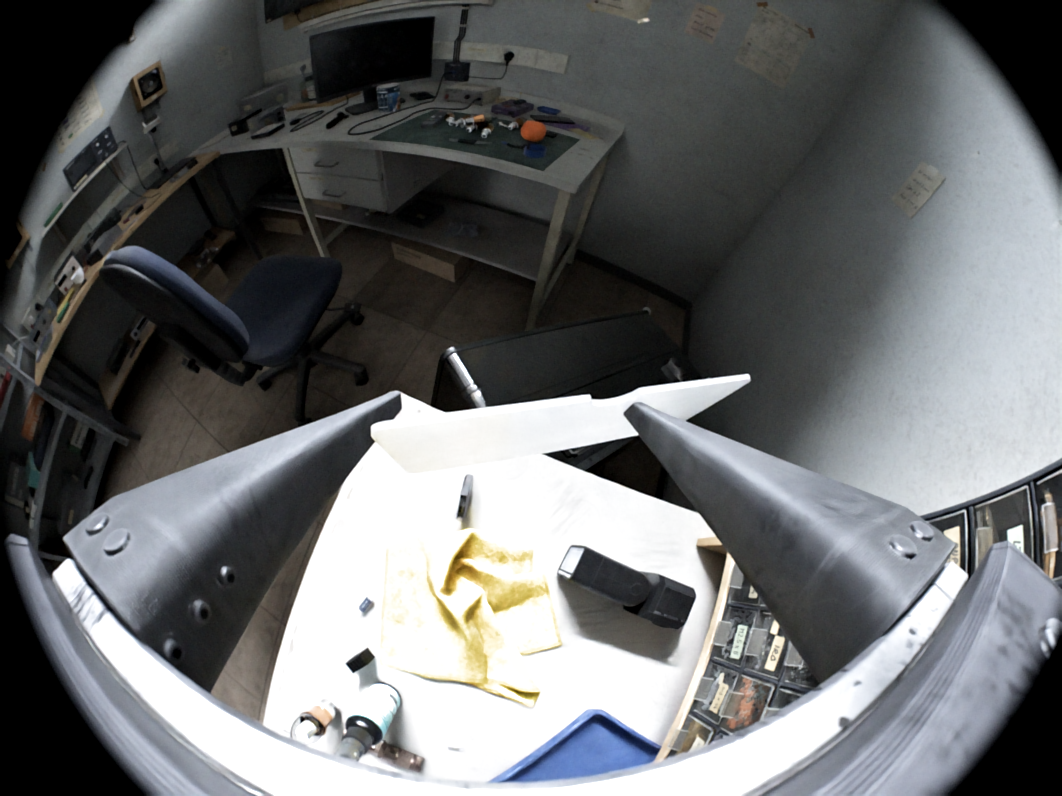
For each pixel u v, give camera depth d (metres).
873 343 0.411
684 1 0.392
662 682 0.295
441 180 1.427
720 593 0.283
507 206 1.491
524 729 0.246
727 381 0.101
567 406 0.084
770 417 0.708
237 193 1.145
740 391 0.897
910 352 0.311
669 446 0.071
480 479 0.371
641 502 0.397
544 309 1.461
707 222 1.189
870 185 0.402
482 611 0.292
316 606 0.260
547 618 0.313
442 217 1.343
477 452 0.109
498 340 0.688
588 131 0.873
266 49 0.518
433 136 0.672
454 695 0.253
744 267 1.105
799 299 0.702
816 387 0.565
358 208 1.294
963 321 0.188
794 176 0.789
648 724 0.264
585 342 0.816
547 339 0.761
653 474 1.227
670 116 0.841
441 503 0.349
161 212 0.637
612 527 0.376
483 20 0.614
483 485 0.369
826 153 0.579
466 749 0.219
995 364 0.124
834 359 0.524
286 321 0.701
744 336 0.974
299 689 0.201
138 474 0.643
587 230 1.480
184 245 0.928
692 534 0.390
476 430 0.085
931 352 0.261
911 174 0.252
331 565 0.287
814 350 0.601
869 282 0.433
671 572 0.363
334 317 1.231
